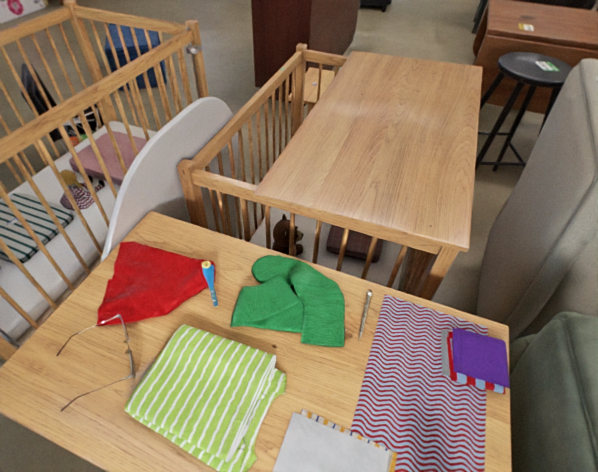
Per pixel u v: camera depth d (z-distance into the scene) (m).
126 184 0.856
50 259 1.159
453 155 1.054
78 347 0.711
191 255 0.872
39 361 0.691
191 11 4.384
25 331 1.204
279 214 1.750
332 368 0.691
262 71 2.798
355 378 0.679
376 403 0.648
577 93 1.023
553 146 1.034
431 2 4.799
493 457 0.596
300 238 1.430
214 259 0.865
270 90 1.430
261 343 0.723
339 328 0.734
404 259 1.660
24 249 1.332
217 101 1.123
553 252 0.924
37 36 3.762
